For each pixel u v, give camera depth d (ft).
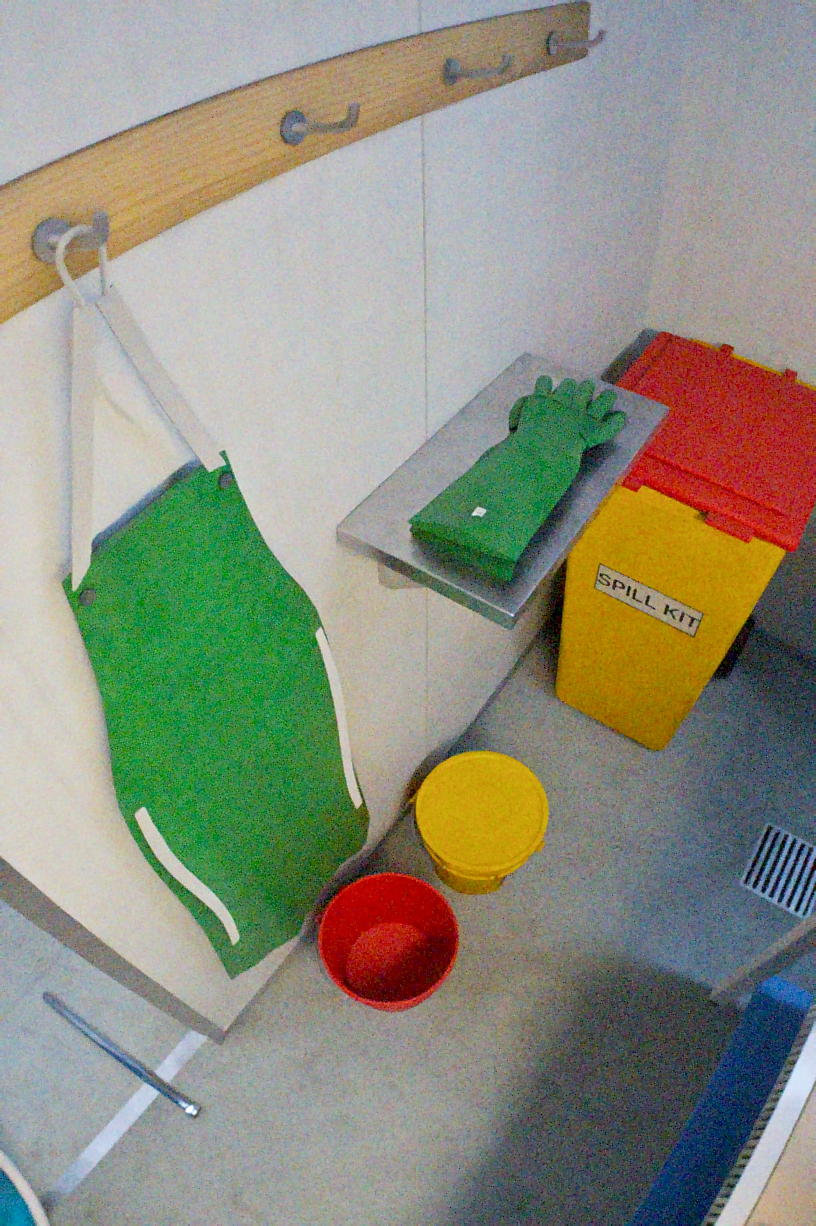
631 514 4.714
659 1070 4.784
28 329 1.660
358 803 4.288
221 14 1.609
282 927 4.174
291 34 1.815
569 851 5.948
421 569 3.091
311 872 4.289
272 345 2.420
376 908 5.418
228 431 2.441
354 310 2.688
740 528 4.083
